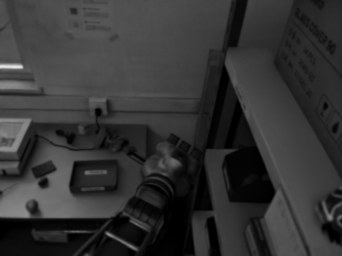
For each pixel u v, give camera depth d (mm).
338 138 393
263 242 596
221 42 1324
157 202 575
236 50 661
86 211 1176
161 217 532
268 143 429
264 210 737
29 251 1629
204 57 1369
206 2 1206
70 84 1437
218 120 821
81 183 1275
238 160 819
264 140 436
